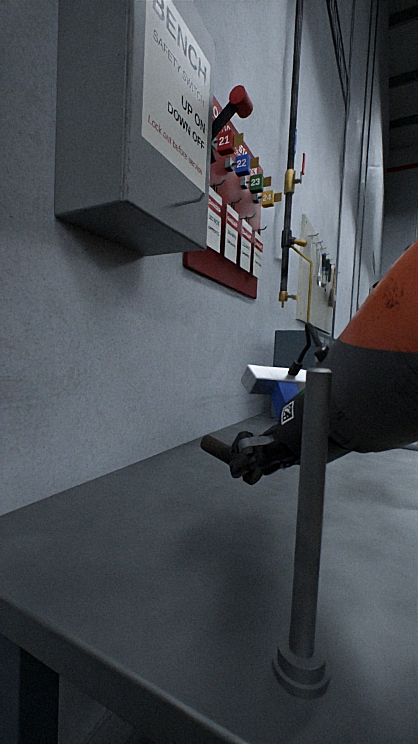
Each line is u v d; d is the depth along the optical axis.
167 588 0.299
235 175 0.931
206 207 0.563
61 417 0.497
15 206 0.418
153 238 0.532
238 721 0.193
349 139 2.830
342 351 0.262
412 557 0.364
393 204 9.932
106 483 0.527
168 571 0.322
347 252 3.185
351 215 3.266
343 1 2.204
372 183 5.247
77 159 0.438
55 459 0.493
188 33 0.485
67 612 0.267
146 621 0.261
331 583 0.316
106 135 0.414
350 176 3.028
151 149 0.432
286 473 0.611
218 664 0.228
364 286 5.181
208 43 0.535
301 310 1.679
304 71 1.507
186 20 0.480
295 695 0.209
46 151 0.449
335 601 0.293
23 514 0.418
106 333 0.565
